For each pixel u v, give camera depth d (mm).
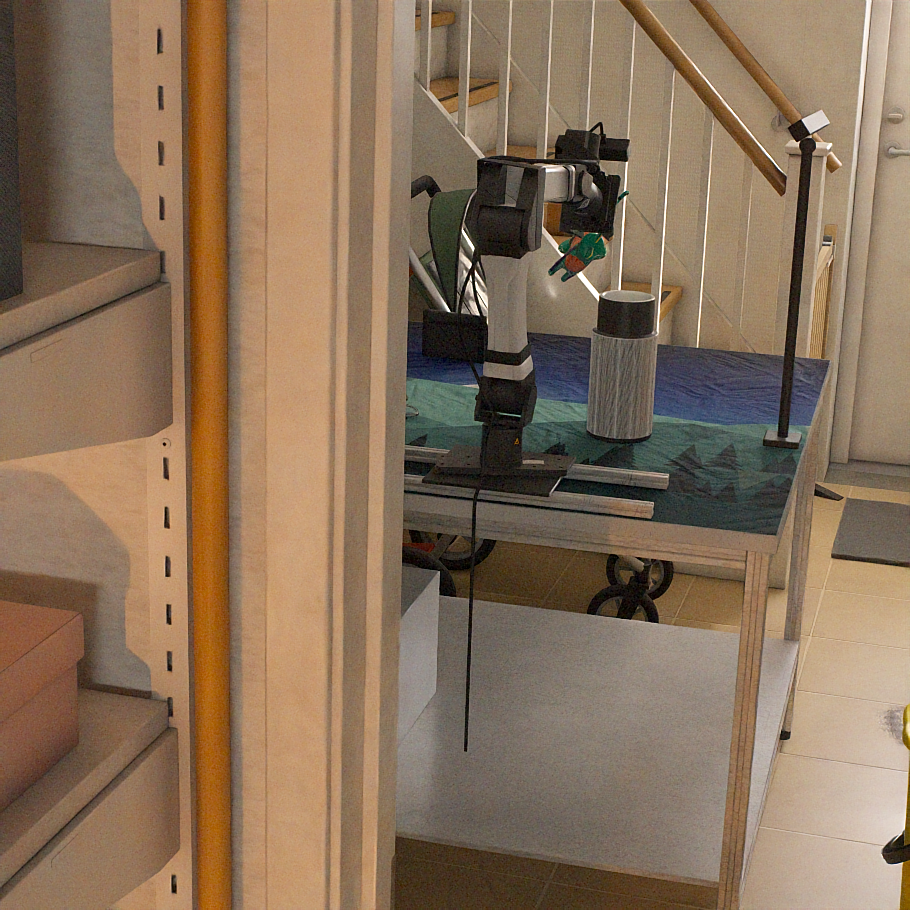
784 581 4681
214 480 1078
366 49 1046
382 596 1160
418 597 3272
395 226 1100
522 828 2975
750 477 2869
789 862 3348
